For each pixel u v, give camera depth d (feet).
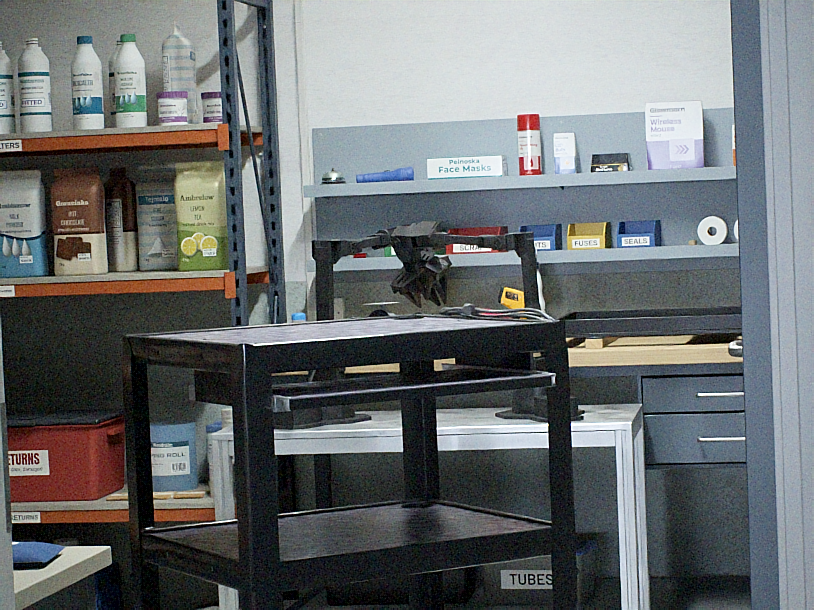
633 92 20.865
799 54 8.273
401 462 21.477
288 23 21.447
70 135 20.323
